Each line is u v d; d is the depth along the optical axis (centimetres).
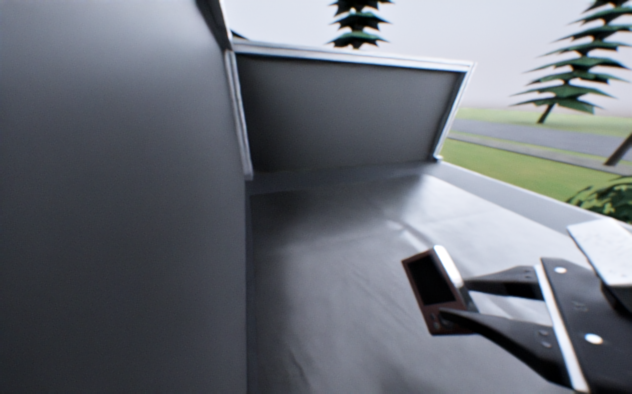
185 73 18.7
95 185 6.4
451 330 20.6
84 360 5.2
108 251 6.6
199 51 27.1
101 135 7.0
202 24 33.0
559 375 12.7
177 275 11.2
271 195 77.7
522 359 14.6
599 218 68.3
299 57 76.0
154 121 11.1
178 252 11.8
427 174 103.7
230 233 31.2
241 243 44.0
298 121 90.7
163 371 8.6
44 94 5.2
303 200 74.7
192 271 13.5
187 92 18.5
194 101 20.6
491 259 49.4
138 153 9.1
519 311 37.1
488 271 45.9
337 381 27.5
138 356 7.2
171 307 10.1
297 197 76.8
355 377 28.0
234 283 28.5
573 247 54.2
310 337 32.5
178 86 16.1
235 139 70.4
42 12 5.5
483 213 69.3
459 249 52.4
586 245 14.3
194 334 12.4
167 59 14.5
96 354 5.6
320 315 35.8
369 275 44.0
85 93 6.5
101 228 6.4
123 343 6.6
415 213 68.2
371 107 97.9
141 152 9.3
